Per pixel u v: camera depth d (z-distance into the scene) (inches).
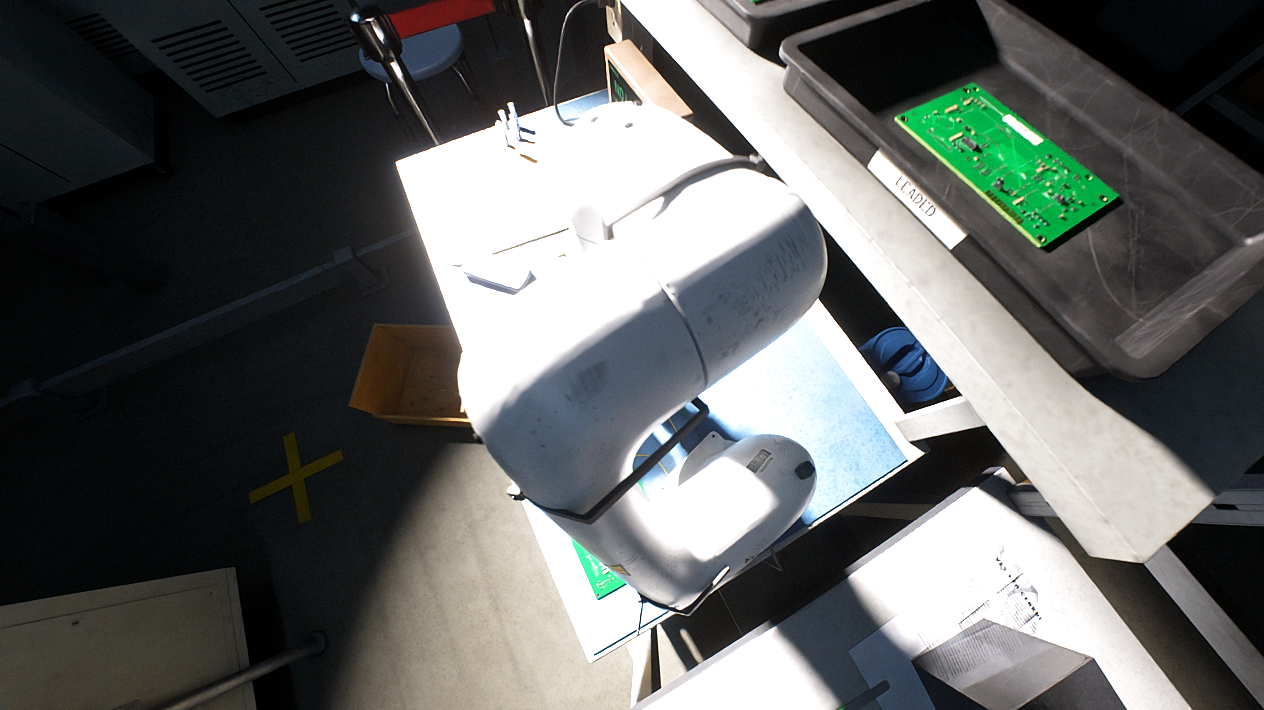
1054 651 14.79
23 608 27.64
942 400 59.68
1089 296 7.01
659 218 5.42
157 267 65.93
